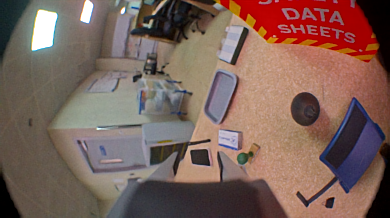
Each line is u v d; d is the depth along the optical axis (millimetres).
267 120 235
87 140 1467
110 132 1540
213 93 390
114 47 3767
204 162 436
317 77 125
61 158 1147
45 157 661
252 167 266
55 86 1047
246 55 270
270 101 227
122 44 3880
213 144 405
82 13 1093
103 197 2398
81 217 992
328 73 101
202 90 1756
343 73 69
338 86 85
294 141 176
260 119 252
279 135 208
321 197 90
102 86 2492
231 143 306
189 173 567
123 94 2463
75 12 818
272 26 133
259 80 247
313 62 125
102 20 2571
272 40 184
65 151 1180
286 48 172
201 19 1662
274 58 203
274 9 87
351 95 60
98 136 1456
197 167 499
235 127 321
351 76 53
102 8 2036
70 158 1293
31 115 439
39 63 457
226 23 1203
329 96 107
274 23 121
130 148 2038
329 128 108
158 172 97
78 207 1094
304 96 124
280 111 206
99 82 2652
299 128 168
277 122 213
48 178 580
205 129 444
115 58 3767
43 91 700
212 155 410
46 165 634
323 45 88
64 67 1248
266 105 237
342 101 81
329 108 109
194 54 1913
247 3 99
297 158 166
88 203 1627
